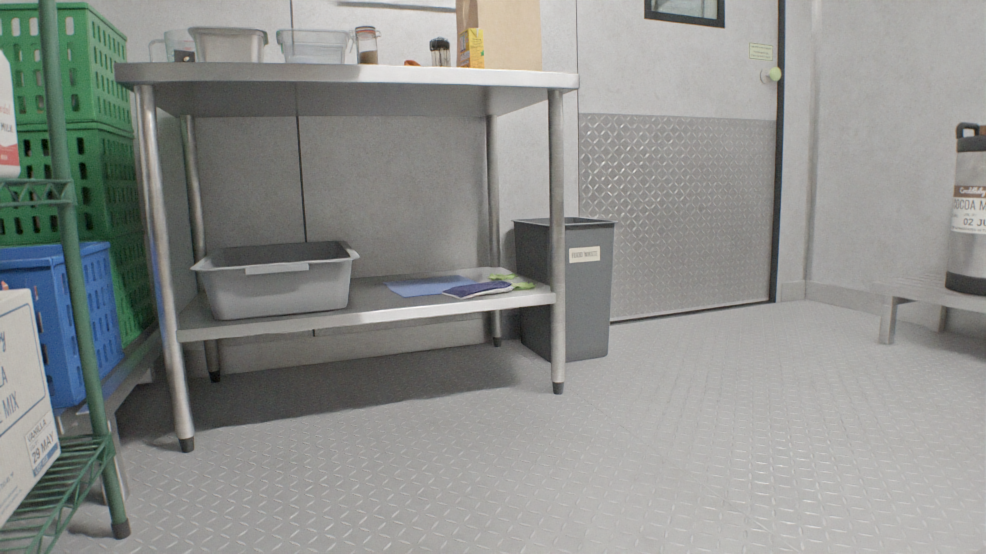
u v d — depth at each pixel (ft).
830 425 4.158
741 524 3.004
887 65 6.925
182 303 5.568
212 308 4.104
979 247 5.219
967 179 5.272
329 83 3.931
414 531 3.070
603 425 4.377
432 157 6.243
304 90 4.162
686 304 7.906
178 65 3.520
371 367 5.958
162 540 2.957
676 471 3.623
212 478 3.655
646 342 6.581
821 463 3.601
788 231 8.262
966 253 5.339
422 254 6.368
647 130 7.268
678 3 21.263
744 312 7.860
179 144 5.346
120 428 4.437
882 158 7.148
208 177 5.484
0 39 3.698
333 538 3.009
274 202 5.740
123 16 4.997
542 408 4.755
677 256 7.727
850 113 7.537
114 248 4.289
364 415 4.698
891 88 6.913
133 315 4.669
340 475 3.702
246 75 3.674
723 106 7.645
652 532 2.985
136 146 5.212
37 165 3.914
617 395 4.984
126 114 4.794
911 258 6.882
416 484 3.576
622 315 7.552
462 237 6.502
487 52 4.585
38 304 2.973
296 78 3.787
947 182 6.351
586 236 5.728
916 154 6.692
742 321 7.372
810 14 7.838
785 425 4.210
